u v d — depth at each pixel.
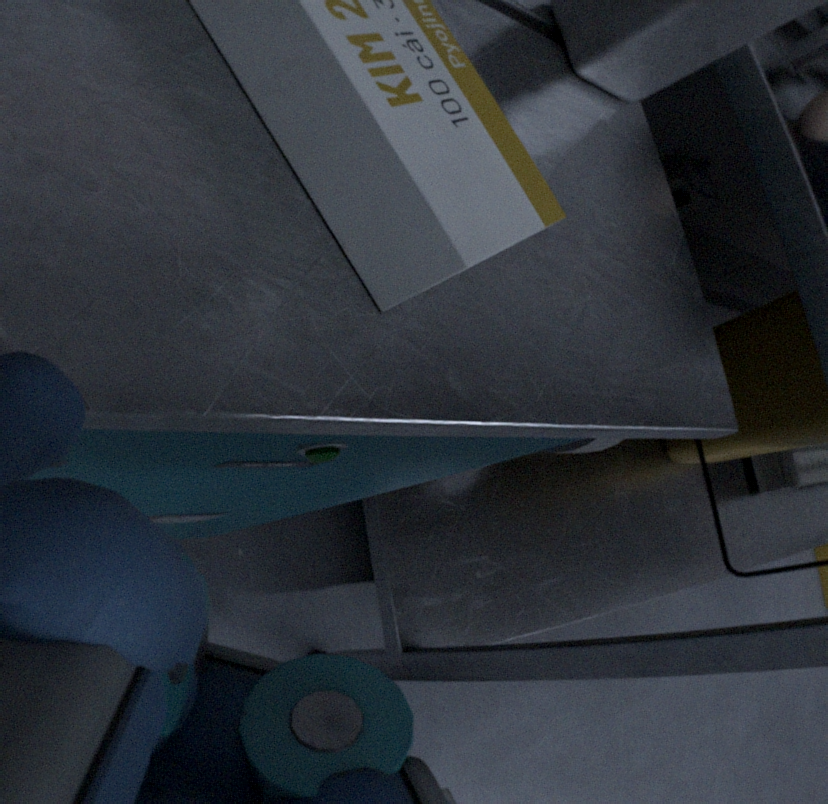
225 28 0.262
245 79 0.268
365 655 1.002
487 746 1.275
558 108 0.429
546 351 0.344
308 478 0.510
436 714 1.227
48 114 0.215
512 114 0.391
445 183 0.258
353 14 0.255
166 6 0.258
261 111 0.271
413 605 0.989
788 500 1.874
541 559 1.178
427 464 0.524
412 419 0.278
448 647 0.934
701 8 0.396
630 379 0.385
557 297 0.363
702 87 1.128
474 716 1.277
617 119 0.479
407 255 0.264
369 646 1.186
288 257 0.262
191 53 0.260
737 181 1.478
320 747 0.059
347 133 0.254
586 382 0.358
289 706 0.062
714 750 1.726
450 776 1.203
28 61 0.215
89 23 0.234
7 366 0.093
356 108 0.247
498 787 1.261
